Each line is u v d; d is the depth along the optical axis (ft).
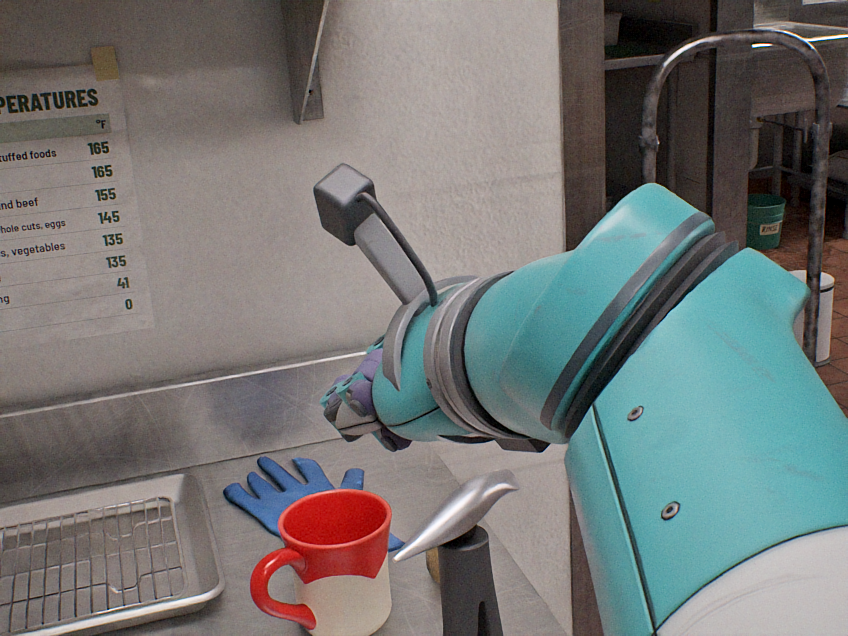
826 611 0.514
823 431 0.680
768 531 0.579
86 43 3.466
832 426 0.694
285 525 2.891
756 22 16.519
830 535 0.568
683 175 15.004
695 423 0.694
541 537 4.591
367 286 4.007
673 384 0.744
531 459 4.455
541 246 4.166
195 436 3.885
